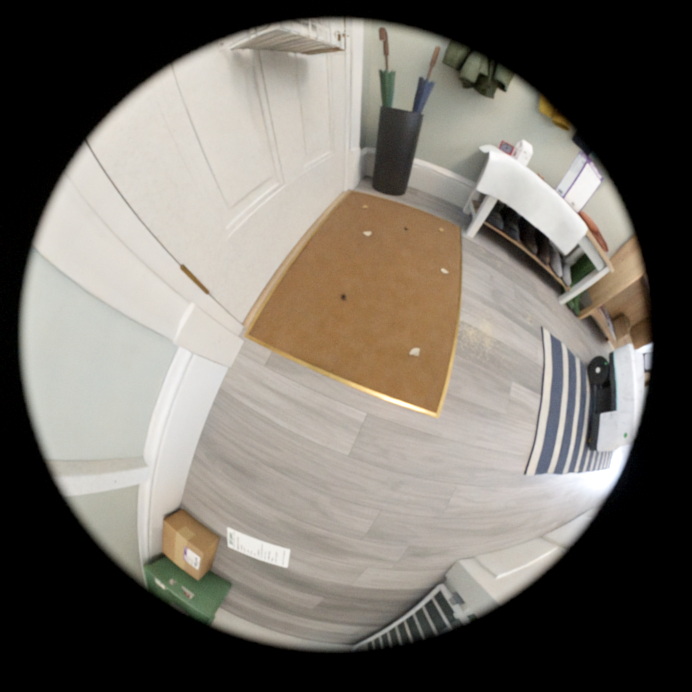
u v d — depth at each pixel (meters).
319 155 0.470
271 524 0.325
